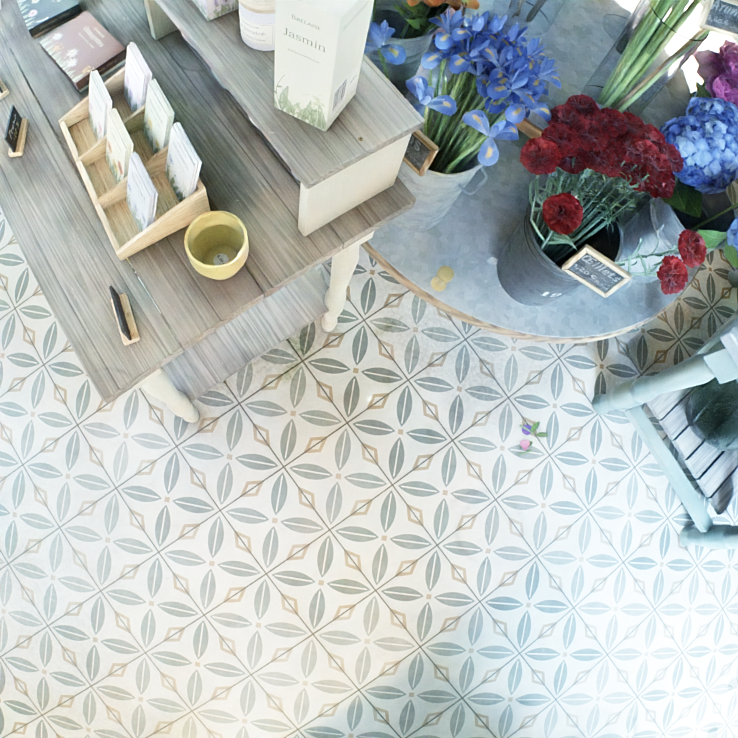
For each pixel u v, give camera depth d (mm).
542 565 1621
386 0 1313
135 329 833
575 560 1635
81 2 959
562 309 1462
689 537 1644
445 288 1433
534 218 1371
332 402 1647
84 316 838
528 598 1596
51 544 1464
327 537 1569
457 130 1184
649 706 1560
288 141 728
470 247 1465
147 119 842
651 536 1677
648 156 999
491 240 1476
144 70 785
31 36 917
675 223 1221
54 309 834
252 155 925
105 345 834
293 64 636
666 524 1691
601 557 1645
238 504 1558
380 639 1526
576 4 1283
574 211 930
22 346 1566
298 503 1579
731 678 1606
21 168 873
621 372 1774
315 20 551
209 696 1433
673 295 1517
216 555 1522
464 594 1579
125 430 1560
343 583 1548
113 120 788
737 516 1727
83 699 1379
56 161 883
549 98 1194
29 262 844
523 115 993
